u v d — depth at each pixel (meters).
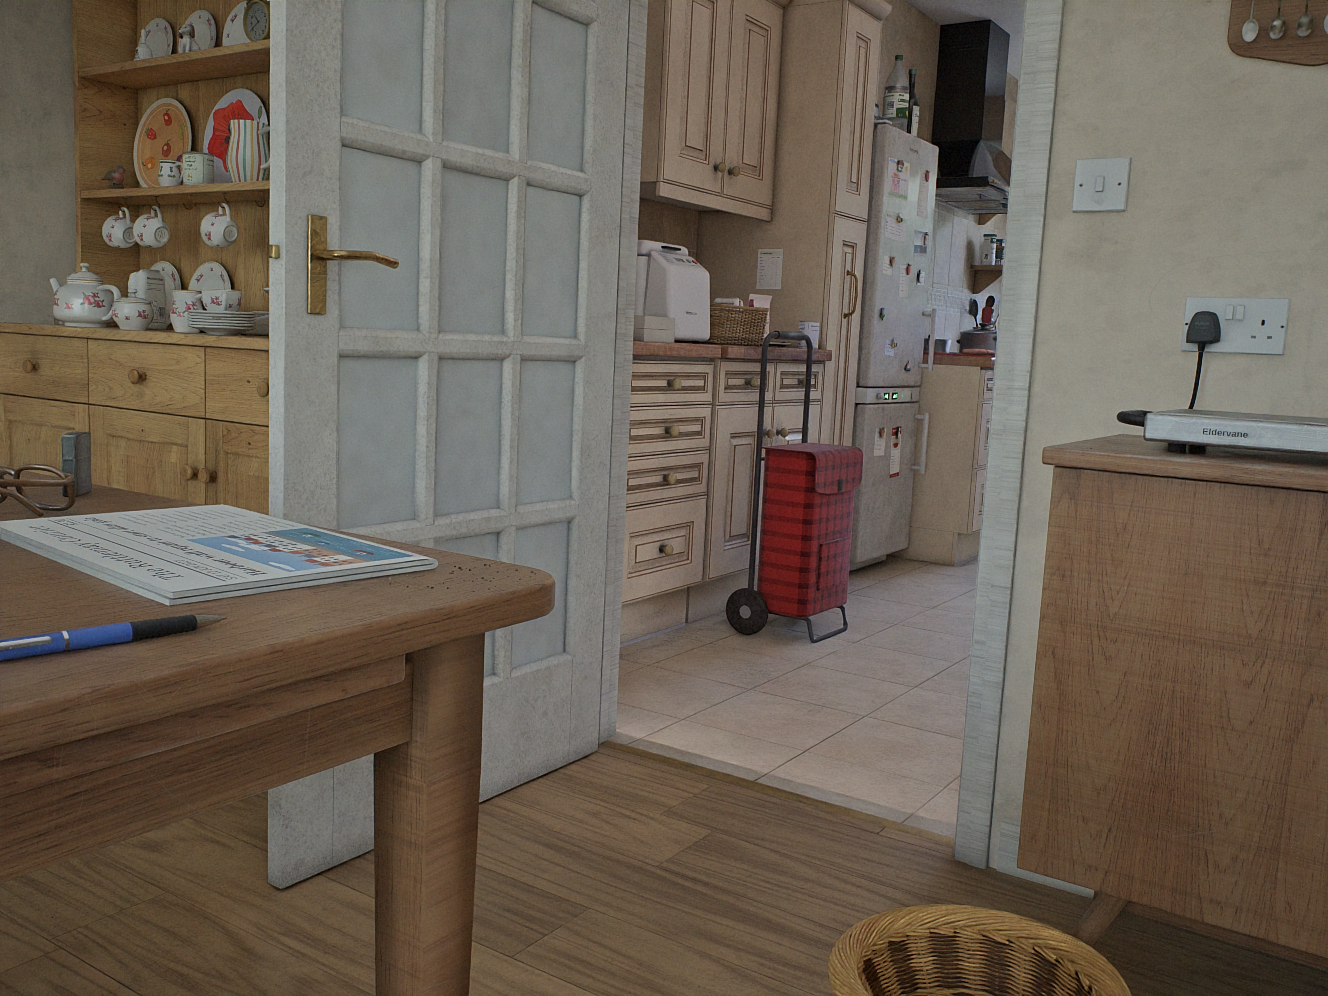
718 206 4.023
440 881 0.796
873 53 4.321
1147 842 1.513
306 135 1.756
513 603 0.749
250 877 1.929
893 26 5.145
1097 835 1.549
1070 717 1.556
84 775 0.585
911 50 5.335
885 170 4.460
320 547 0.820
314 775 1.910
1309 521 1.379
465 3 2.018
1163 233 1.853
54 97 3.219
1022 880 2.054
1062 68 1.918
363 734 0.740
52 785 0.572
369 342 1.904
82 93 3.148
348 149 1.844
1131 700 1.510
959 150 5.468
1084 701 1.543
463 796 0.804
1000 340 2.001
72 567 0.755
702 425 3.624
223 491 2.543
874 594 4.407
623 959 1.729
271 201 1.753
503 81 2.117
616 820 2.227
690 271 3.497
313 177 1.775
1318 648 1.385
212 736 0.589
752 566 3.682
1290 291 1.761
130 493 1.081
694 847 2.124
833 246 4.226
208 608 0.665
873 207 4.489
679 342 3.790
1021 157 1.955
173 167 3.026
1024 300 1.967
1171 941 1.862
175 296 2.736
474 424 2.156
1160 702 1.490
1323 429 1.430
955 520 5.047
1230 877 1.461
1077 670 1.545
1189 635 1.464
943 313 6.039
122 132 3.253
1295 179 1.745
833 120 4.170
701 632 3.703
